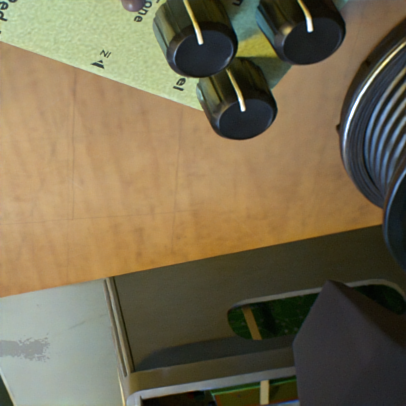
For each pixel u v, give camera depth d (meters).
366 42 0.235
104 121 0.245
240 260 0.490
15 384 0.598
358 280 0.469
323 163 0.265
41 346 0.571
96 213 0.270
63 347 0.574
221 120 0.185
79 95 0.237
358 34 0.233
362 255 0.481
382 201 0.261
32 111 0.240
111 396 0.621
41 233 0.274
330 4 0.172
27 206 0.265
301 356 0.096
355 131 0.240
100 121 0.245
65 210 0.268
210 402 0.624
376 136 0.236
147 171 0.260
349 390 0.083
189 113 0.246
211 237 0.284
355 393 0.082
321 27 0.171
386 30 0.233
